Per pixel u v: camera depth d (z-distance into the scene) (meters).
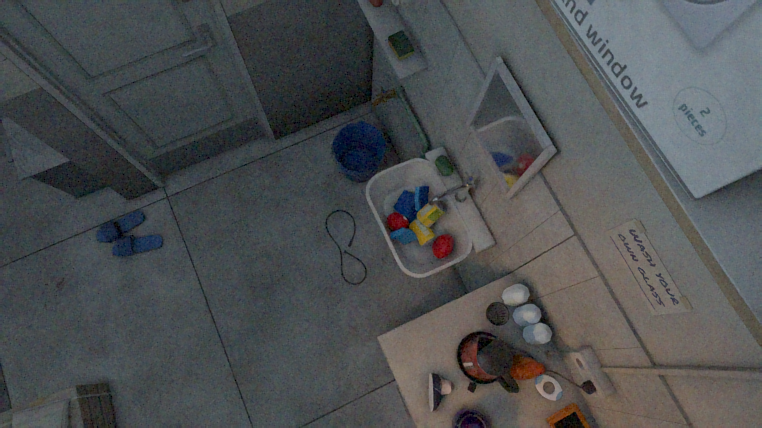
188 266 2.909
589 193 1.327
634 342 1.409
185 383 2.744
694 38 0.441
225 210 2.996
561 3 0.573
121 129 2.473
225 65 2.374
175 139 2.750
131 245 2.923
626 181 1.167
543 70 1.292
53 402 2.402
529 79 1.370
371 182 2.149
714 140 0.468
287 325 2.823
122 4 1.830
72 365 2.767
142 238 2.934
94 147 2.404
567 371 1.953
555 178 1.456
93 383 2.743
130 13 1.880
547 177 1.496
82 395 2.457
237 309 2.846
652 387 1.420
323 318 2.834
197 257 2.922
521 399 1.925
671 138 0.514
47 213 2.987
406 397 1.925
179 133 2.714
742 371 1.047
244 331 2.815
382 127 3.141
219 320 2.830
